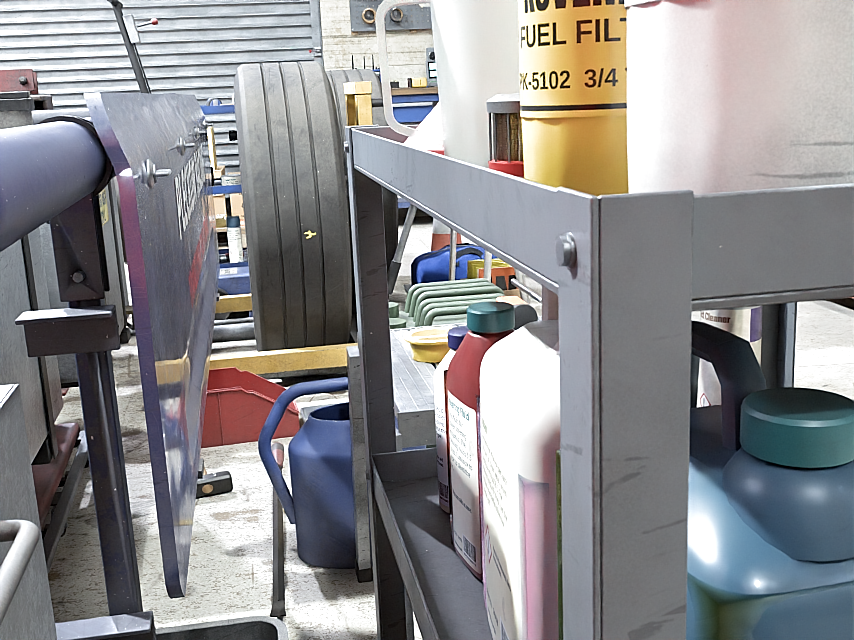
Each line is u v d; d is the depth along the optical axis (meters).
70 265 0.767
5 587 0.478
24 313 0.759
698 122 0.360
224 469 2.499
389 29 6.841
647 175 0.386
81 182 0.644
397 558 0.915
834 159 0.351
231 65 6.825
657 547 0.340
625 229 0.312
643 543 0.338
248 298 3.844
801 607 0.400
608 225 0.310
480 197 0.465
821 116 0.347
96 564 2.017
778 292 0.331
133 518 2.231
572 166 0.488
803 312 3.840
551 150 0.495
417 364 1.547
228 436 2.668
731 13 0.344
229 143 6.930
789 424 0.406
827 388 2.914
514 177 0.405
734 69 0.348
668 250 0.316
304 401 3.020
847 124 0.348
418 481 1.105
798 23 0.338
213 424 2.650
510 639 0.693
